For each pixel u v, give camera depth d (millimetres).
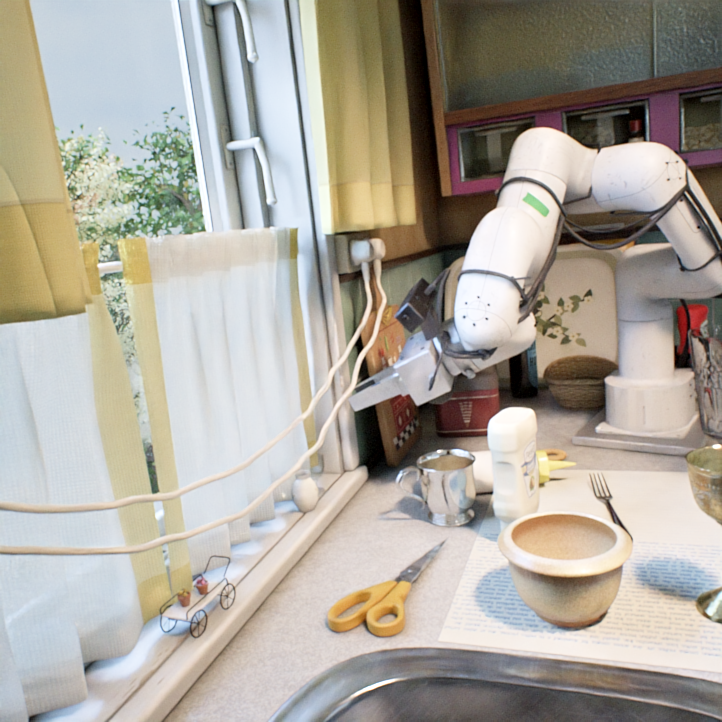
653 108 1155
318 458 974
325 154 742
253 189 888
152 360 594
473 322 767
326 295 918
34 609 488
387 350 1059
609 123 1377
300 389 936
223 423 722
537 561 570
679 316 1270
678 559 687
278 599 697
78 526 533
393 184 948
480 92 1231
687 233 838
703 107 1316
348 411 959
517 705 533
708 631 570
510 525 638
